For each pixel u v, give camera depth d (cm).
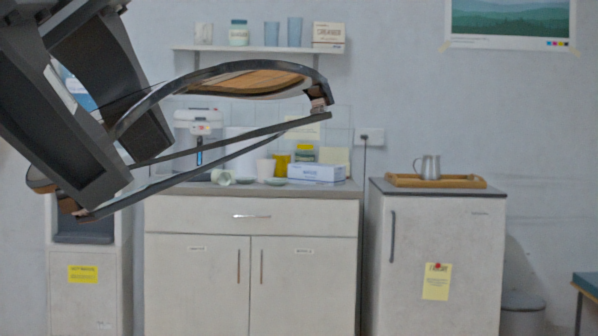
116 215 347.1
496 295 338.8
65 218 357.1
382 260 335.7
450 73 384.4
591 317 397.4
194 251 336.3
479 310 339.0
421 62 383.5
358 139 381.9
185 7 377.0
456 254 336.6
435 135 386.6
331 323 341.1
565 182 391.1
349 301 340.6
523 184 390.3
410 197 334.0
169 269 336.5
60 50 38.6
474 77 385.0
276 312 339.8
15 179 380.4
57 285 348.2
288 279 338.8
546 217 392.1
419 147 386.8
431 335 339.1
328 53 368.7
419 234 335.3
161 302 337.5
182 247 336.0
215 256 336.8
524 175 389.9
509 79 385.8
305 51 364.0
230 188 334.2
